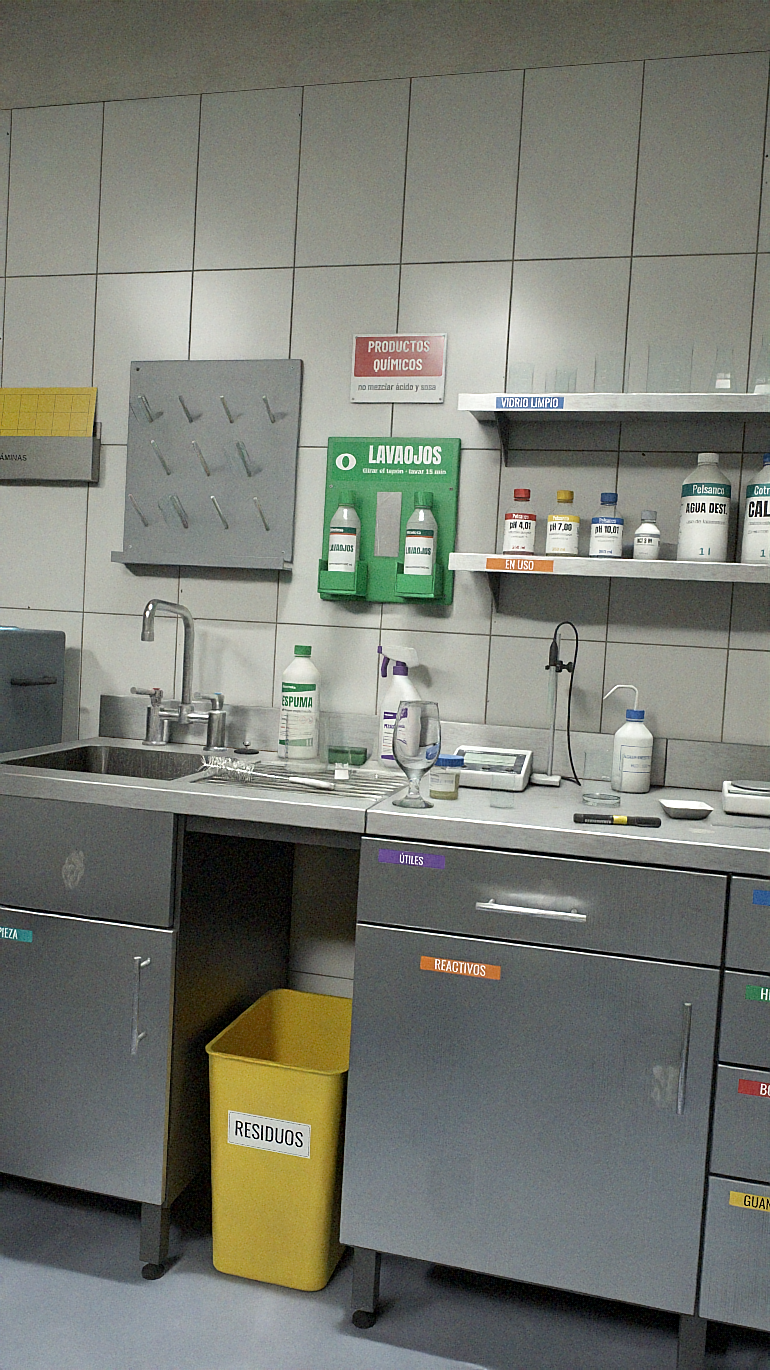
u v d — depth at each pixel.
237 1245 1.937
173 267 2.455
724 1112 1.618
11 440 2.537
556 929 1.671
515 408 2.057
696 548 2.047
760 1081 1.603
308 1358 1.739
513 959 1.690
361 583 2.312
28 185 2.540
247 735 2.433
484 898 1.698
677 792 2.129
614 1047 1.656
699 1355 1.679
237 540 2.427
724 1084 1.616
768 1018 1.596
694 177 2.159
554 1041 1.679
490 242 2.269
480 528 2.299
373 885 1.744
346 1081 1.896
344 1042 2.224
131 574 2.513
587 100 2.207
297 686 2.292
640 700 2.229
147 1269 1.934
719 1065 1.617
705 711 2.197
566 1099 1.678
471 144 2.271
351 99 2.333
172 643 2.494
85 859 1.879
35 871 1.905
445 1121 1.730
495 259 2.268
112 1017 1.876
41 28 2.515
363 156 2.331
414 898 1.728
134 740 2.489
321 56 2.345
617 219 2.201
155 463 2.470
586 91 2.206
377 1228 1.767
